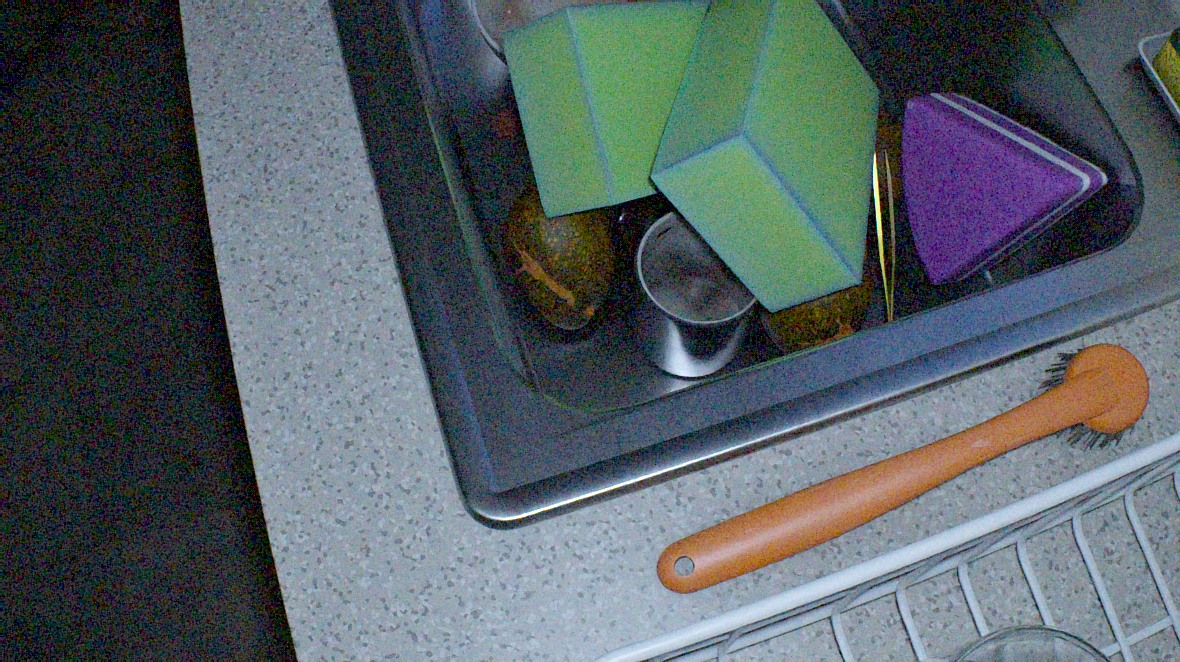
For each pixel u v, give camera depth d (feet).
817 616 1.265
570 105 1.779
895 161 2.013
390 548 1.400
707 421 1.449
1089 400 1.316
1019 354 1.468
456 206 1.605
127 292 4.905
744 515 1.356
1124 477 1.139
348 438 1.465
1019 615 1.326
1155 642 1.296
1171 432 1.417
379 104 1.679
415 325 1.520
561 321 2.076
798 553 1.377
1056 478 1.400
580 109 1.764
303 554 1.400
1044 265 1.934
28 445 4.601
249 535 4.406
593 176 1.790
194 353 4.761
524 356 2.132
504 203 2.282
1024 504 0.983
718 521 1.399
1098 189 1.672
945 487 1.404
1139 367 1.335
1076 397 1.316
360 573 1.387
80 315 4.866
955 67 2.070
